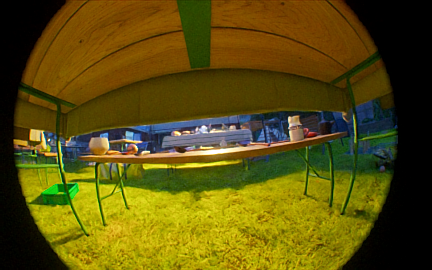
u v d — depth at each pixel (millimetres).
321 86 290
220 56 234
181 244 313
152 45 171
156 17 109
